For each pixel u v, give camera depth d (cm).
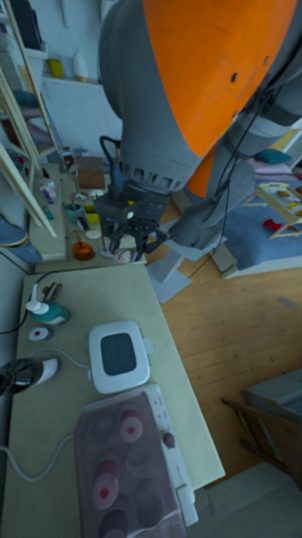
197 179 58.0
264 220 144.0
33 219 71.4
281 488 80.3
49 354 41.3
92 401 38.6
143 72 13.9
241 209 152.1
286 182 203.3
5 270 50.4
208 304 150.0
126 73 14.7
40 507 30.2
